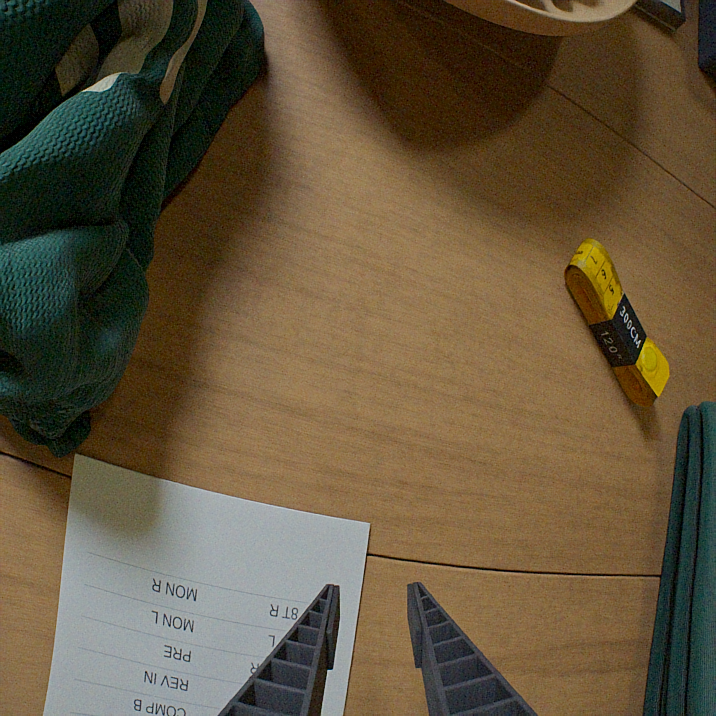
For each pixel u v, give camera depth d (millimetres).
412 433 221
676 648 230
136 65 143
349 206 224
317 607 137
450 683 97
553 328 251
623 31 305
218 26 179
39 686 162
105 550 175
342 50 232
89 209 135
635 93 300
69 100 123
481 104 253
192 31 152
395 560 214
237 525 192
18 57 113
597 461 252
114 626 172
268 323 208
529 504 236
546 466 241
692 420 250
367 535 208
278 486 202
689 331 290
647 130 299
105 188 136
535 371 244
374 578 209
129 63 142
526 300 247
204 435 195
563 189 264
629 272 275
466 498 226
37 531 169
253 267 208
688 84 325
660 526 265
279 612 193
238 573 190
